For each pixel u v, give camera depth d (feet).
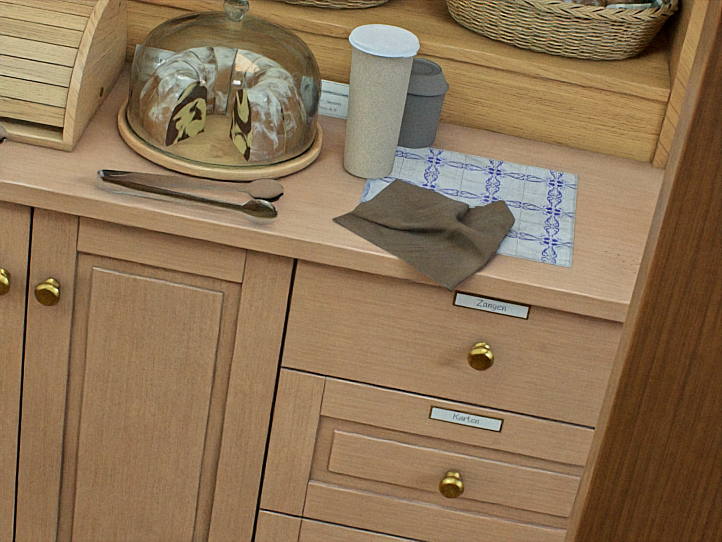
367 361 7.270
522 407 7.287
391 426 7.417
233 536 7.823
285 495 7.670
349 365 7.291
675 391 2.945
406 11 8.172
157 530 7.876
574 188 7.705
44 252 7.207
